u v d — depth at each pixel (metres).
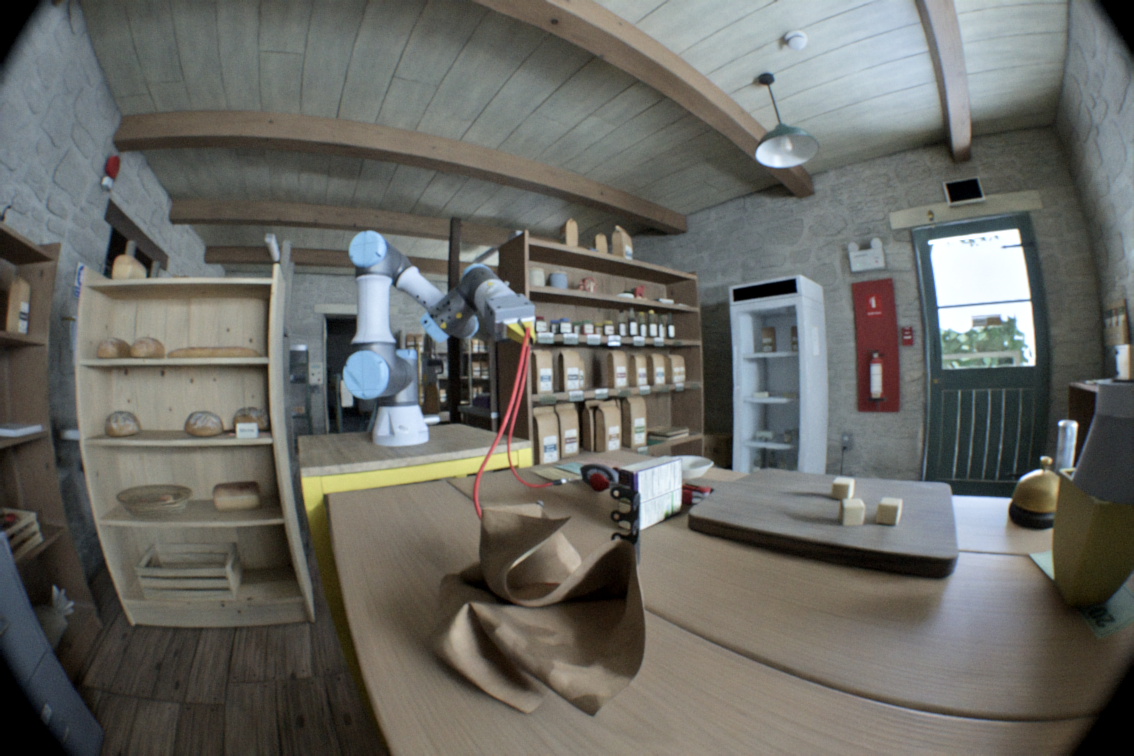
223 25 0.800
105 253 1.140
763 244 3.143
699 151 2.561
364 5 1.055
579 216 3.926
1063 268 1.011
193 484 1.174
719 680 0.160
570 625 0.182
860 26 1.030
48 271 0.475
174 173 1.723
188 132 1.246
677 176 2.993
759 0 1.083
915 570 0.200
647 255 4.306
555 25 1.211
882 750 0.070
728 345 3.493
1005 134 1.184
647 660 0.188
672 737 0.123
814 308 2.486
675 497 0.435
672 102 1.992
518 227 4.189
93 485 0.659
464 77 1.717
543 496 0.536
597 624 0.186
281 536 1.422
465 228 3.901
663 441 2.616
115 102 0.743
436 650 0.163
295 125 1.684
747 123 1.950
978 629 0.108
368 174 2.641
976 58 0.796
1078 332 0.943
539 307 2.384
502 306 0.572
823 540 0.275
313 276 5.144
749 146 2.116
